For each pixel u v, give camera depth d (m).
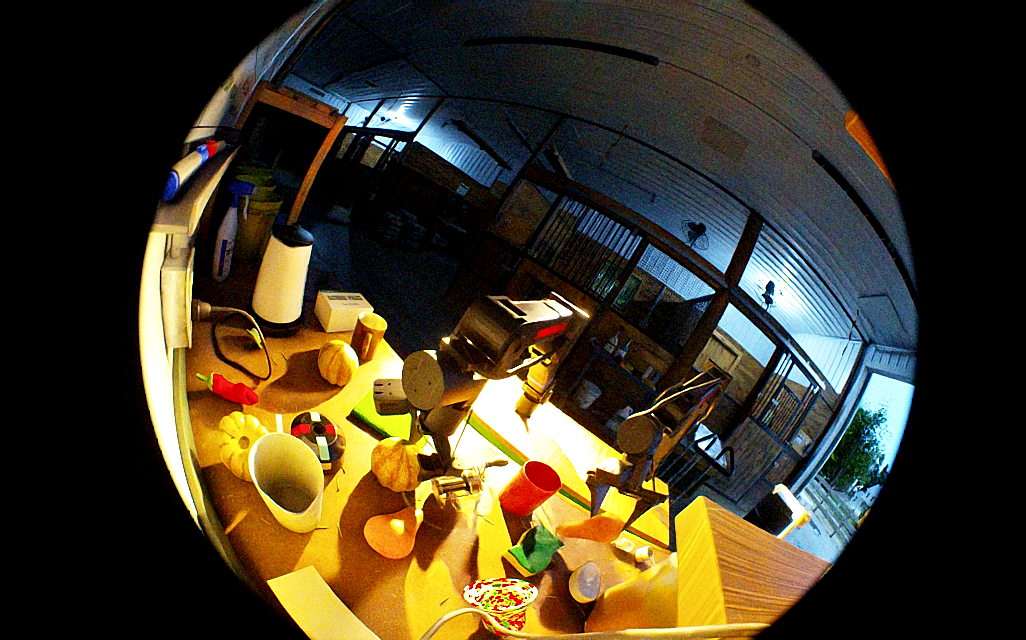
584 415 2.772
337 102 5.654
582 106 2.988
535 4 1.118
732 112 1.369
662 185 4.058
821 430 2.047
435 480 0.353
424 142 9.083
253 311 0.362
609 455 0.835
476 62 2.640
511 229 3.809
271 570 0.075
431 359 0.263
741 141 1.632
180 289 0.090
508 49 2.110
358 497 0.279
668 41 1.020
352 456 0.340
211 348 0.223
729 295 2.799
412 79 3.691
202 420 0.134
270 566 0.078
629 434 0.378
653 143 2.967
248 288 0.418
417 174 5.429
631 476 0.387
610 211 3.279
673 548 1.449
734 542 0.072
